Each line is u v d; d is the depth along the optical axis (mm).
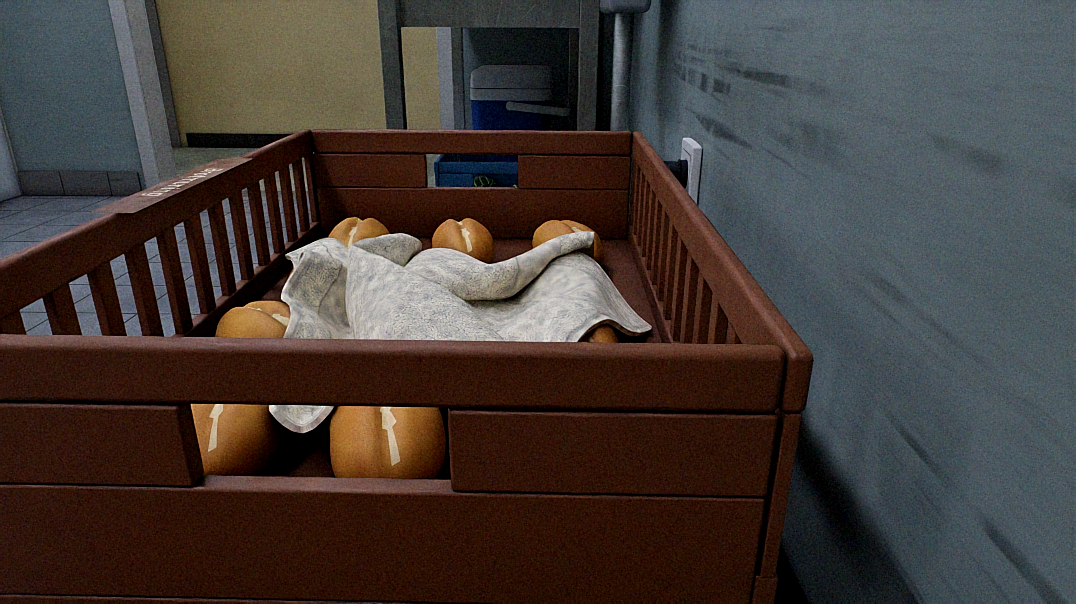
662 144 1185
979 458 300
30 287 387
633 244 800
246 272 667
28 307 1803
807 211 507
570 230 734
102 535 313
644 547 309
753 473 293
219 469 382
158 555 317
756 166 635
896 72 378
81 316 1749
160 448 295
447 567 315
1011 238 281
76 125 2847
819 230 484
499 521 305
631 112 1665
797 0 533
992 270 293
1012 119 282
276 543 313
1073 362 247
